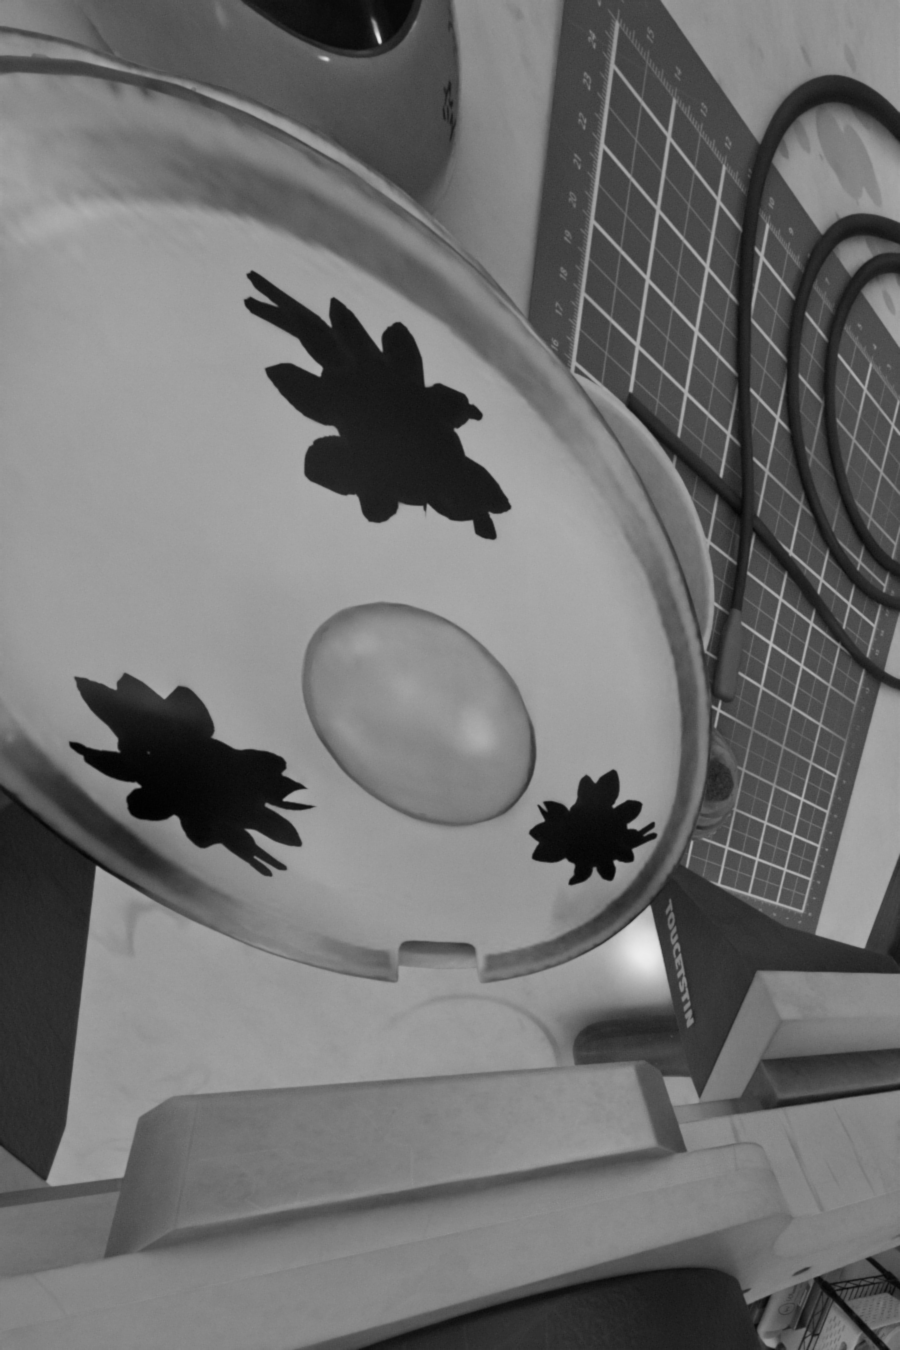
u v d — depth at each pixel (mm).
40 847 68
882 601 366
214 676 61
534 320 231
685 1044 116
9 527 52
